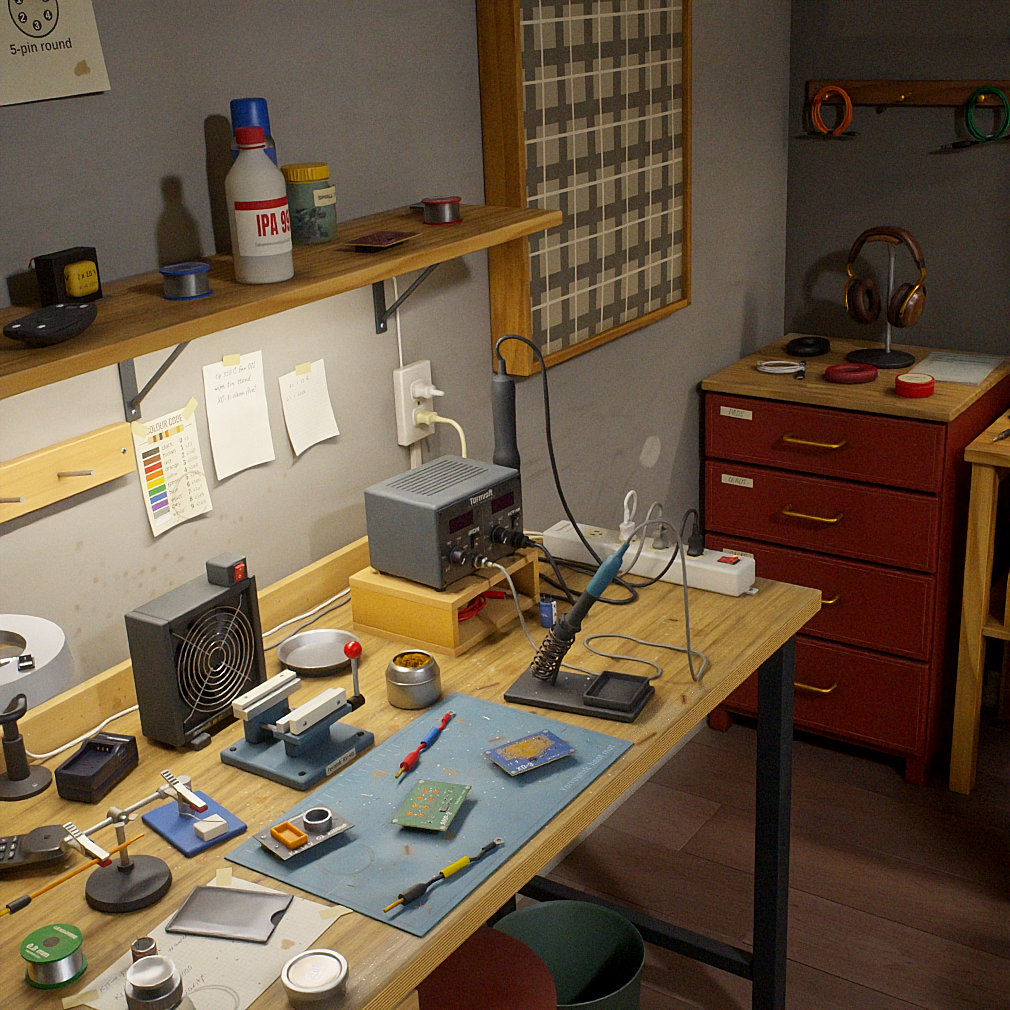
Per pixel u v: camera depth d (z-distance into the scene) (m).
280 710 1.658
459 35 2.120
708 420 2.953
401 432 2.146
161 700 1.628
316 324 1.966
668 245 2.631
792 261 3.208
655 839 2.841
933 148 2.953
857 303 2.943
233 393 1.854
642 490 2.834
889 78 2.959
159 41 1.663
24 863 1.432
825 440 2.817
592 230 2.396
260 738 1.637
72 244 1.609
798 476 2.877
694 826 2.877
